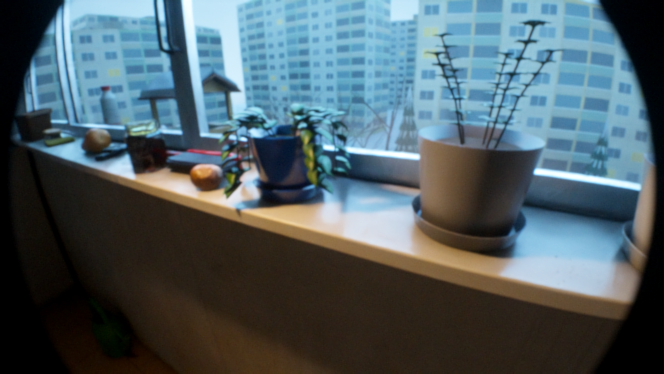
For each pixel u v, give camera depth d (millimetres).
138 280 974
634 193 289
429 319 411
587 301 197
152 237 776
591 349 303
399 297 424
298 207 364
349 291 470
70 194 1093
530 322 336
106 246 1043
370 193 402
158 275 853
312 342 572
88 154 690
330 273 477
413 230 304
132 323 1265
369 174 460
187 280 756
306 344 585
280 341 631
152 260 835
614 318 188
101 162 606
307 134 328
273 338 641
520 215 292
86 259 1318
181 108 634
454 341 403
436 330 412
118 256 1002
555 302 211
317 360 587
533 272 229
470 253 261
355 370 538
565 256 246
